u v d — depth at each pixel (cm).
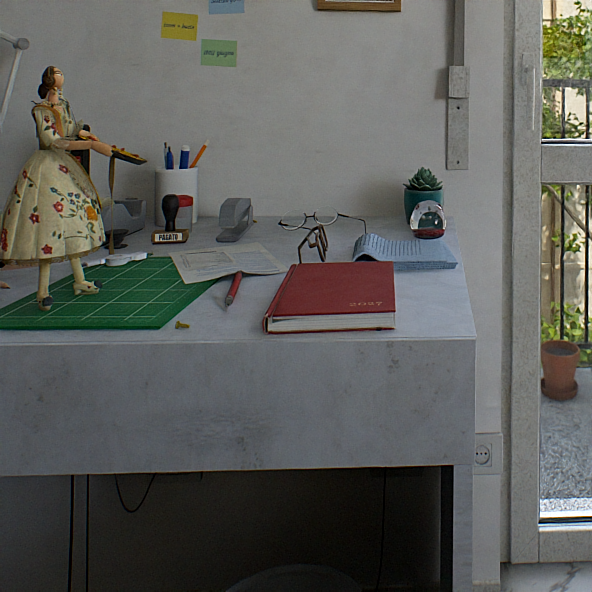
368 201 137.3
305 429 68.6
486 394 138.6
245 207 121.5
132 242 111.7
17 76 133.2
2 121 125.0
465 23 138.8
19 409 66.8
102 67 134.3
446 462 69.4
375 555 136.9
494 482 138.5
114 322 72.4
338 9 135.9
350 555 136.6
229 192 135.6
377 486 137.1
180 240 111.2
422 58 138.2
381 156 137.6
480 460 137.9
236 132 135.8
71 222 76.6
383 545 137.0
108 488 133.7
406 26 138.1
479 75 138.9
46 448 67.0
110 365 67.4
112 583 133.7
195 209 128.1
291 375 68.5
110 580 133.6
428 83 138.3
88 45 134.1
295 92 136.6
